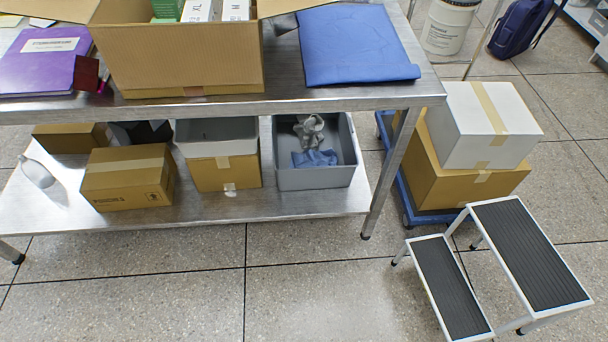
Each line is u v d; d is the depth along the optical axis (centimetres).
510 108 124.7
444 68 246.2
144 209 138.7
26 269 146.2
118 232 158.2
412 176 152.9
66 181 146.5
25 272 145.4
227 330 133.1
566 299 99.1
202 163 129.3
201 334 132.0
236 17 82.4
